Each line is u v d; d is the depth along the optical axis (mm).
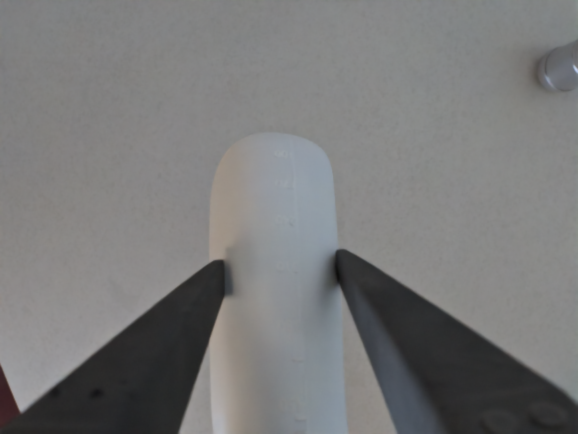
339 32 435
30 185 483
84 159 474
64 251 490
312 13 434
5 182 486
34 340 509
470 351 62
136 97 460
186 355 86
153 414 63
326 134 449
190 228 474
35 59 464
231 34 444
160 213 474
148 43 452
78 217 483
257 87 449
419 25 427
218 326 142
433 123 438
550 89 417
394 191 451
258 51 444
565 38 415
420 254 457
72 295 496
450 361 59
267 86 448
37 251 493
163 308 97
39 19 458
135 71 457
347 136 448
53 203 484
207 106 455
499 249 449
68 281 494
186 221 473
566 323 453
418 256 457
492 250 450
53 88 466
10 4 458
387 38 431
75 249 488
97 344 502
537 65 421
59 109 469
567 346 456
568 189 435
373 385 480
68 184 479
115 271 488
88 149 472
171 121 460
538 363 461
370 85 439
